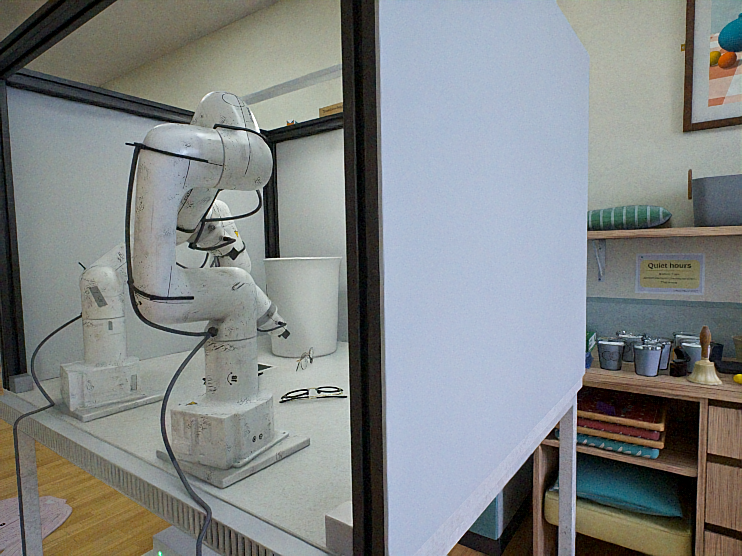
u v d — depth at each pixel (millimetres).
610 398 1604
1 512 2029
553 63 843
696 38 1552
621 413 1459
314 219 1647
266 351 1471
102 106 1268
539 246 804
